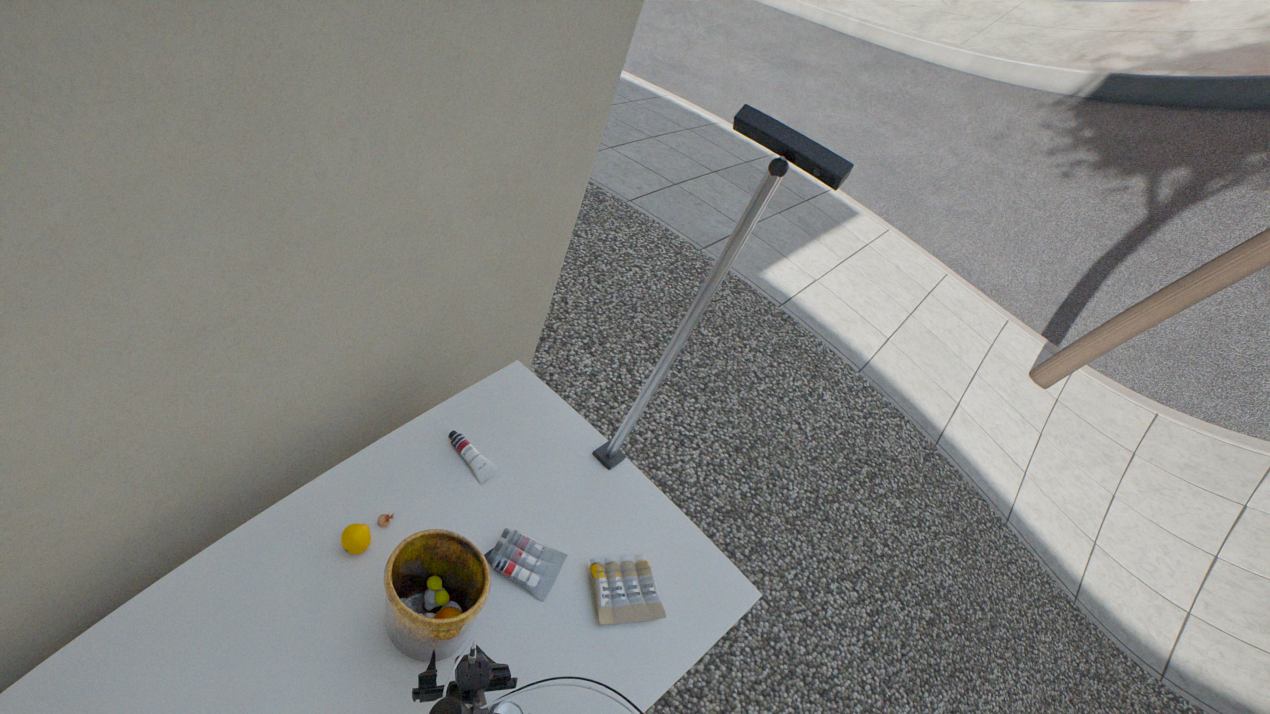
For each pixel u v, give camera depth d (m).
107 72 0.390
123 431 0.816
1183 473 2.259
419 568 0.905
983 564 1.958
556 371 2.168
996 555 1.981
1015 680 1.777
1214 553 2.064
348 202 0.744
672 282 2.425
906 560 1.936
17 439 0.685
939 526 2.008
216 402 0.910
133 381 0.756
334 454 1.305
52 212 0.481
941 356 2.442
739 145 3.164
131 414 0.801
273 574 1.015
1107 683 1.788
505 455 1.116
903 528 1.989
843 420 2.173
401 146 0.707
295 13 0.443
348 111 0.604
